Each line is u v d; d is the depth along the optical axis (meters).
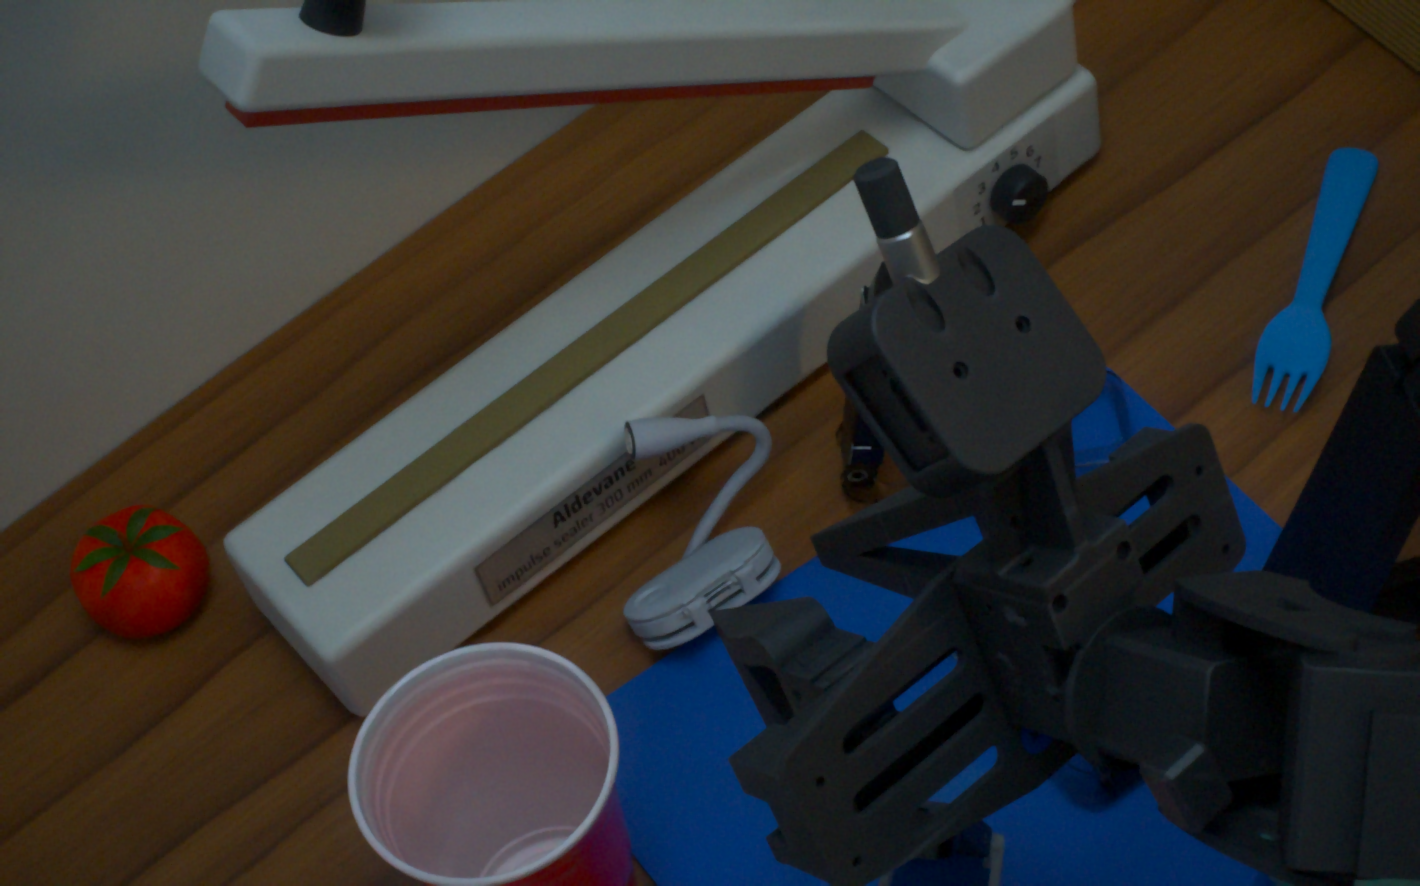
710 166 1.138
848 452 0.998
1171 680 0.540
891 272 0.532
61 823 0.982
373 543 0.968
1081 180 1.095
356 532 0.967
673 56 0.906
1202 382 1.018
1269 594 0.542
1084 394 0.539
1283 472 0.985
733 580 0.964
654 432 0.967
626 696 0.970
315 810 0.967
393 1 1.054
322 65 0.795
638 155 1.149
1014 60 1.015
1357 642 0.499
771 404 1.039
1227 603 0.531
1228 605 0.528
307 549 0.966
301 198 1.087
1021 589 0.552
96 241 1.022
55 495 1.087
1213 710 0.533
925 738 0.597
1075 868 0.893
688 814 0.934
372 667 0.960
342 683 0.956
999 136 1.041
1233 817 0.548
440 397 1.006
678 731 0.956
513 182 1.153
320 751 0.983
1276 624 0.511
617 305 1.020
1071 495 0.543
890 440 0.543
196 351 1.100
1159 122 1.108
